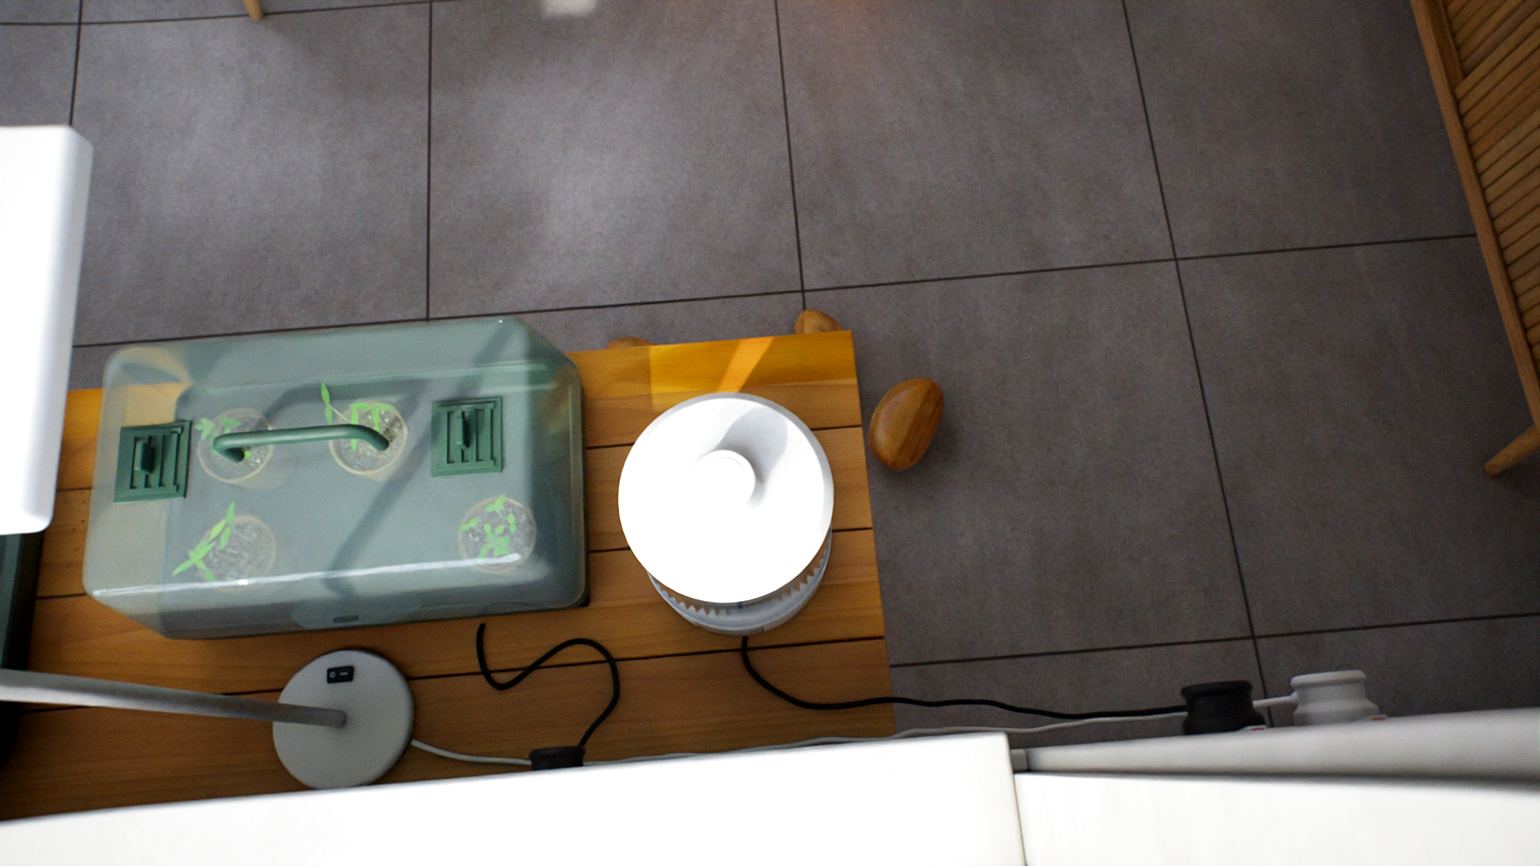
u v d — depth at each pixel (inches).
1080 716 28.84
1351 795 8.67
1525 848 6.73
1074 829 17.46
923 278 66.72
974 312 66.01
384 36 72.29
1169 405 64.10
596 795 21.78
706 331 65.88
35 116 70.78
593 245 67.66
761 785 21.79
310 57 71.89
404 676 30.99
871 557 31.79
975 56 71.26
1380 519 61.94
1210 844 11.73
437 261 67.46
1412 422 63.59
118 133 70.39
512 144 69.80
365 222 68.30
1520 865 6.79
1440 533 61.66
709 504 24.04
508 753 30.33
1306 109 69.77
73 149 16.24
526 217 68.27
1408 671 59.46
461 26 72.44
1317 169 68.51
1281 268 66.56
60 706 30.88
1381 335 65.20
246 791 30.13
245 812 21.78
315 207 68.65
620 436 32.99
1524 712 7.39
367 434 25.32
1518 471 62.65
